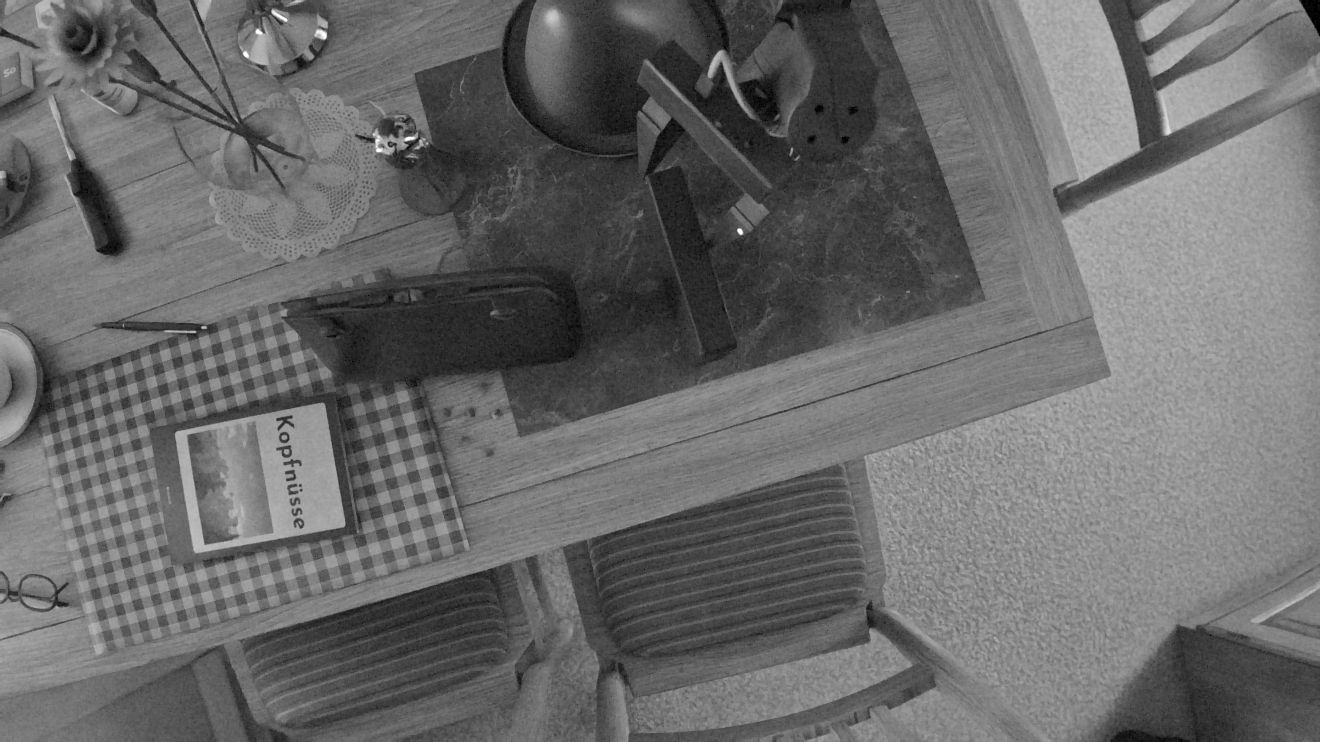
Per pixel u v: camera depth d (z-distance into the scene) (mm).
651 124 553
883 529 1452
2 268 719
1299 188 1486
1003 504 1454
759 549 969
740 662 995
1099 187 950
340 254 717
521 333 605
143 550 701
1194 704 1418
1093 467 1456
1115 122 1493
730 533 971
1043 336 712
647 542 970
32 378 697
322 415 699
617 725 842
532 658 1016
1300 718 1084
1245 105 693
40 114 727
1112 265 1477
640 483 706
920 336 712
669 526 971
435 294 544
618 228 717
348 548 700
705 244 623
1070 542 1449
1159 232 1481
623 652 996
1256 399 1462
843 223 716
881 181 718
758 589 966
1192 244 1479
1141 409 1462
